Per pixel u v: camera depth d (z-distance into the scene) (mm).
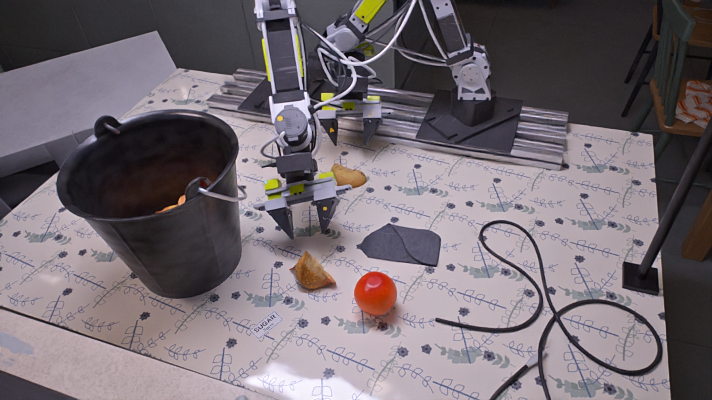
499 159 1253
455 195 1179
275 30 1195
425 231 1092
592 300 944
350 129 1361
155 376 789
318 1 1938
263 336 941
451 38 1142
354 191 1210
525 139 1286
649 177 1182
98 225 843
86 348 833
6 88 1707
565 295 964
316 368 888
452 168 1248
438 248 1061
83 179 942
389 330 933
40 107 1681
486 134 1261
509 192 1175
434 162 1269
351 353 905
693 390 1652
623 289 966
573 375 850
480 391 840
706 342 1769
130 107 1715
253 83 1569
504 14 3712
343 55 1146
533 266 1018
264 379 879
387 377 868
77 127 1654
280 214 1029
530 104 2870
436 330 927
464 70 1184
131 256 904
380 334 929
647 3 3696
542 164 1220
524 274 999
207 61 2314
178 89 1603
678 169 2409
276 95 1069
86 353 826
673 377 1687
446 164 1261
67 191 874
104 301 1022
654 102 2049
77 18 2406
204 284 1001
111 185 1010
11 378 829
